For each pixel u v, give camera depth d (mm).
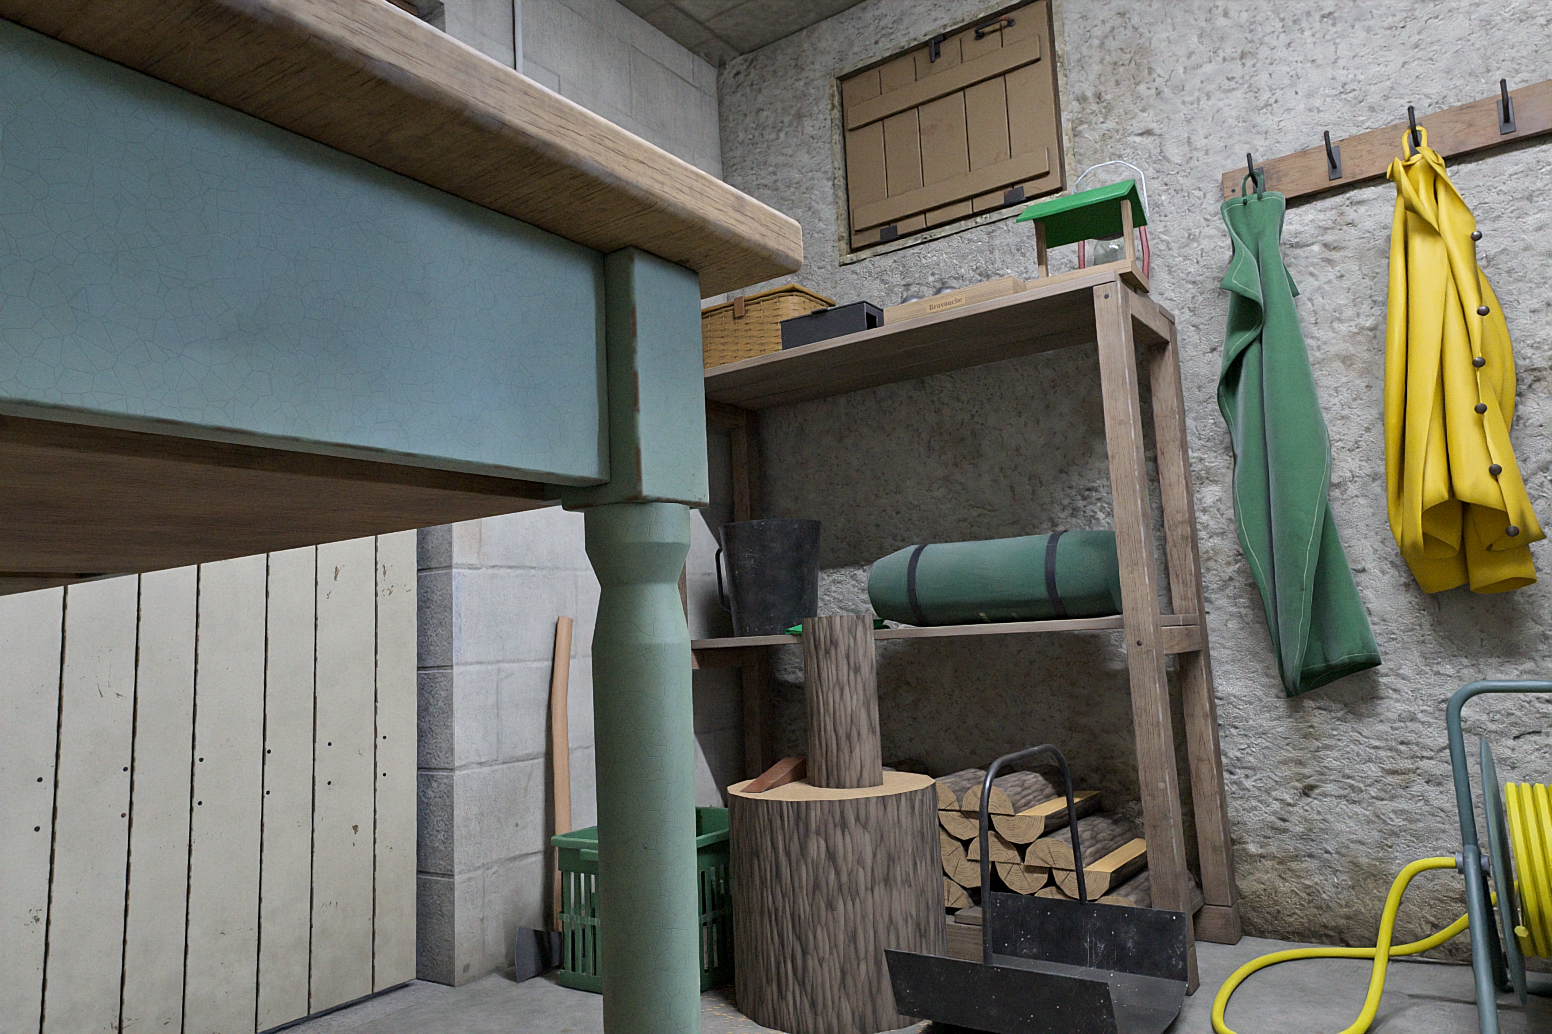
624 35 2792
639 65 2825
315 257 407
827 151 2870
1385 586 2028
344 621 2021
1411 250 1917
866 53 2817
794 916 1711
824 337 2369
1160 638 1906
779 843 1747
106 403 341
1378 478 2049
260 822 1850
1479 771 1927
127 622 1714
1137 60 2390
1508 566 1828
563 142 439
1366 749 2026
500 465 469
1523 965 1646
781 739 2797
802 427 2837
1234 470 2120
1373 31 2125
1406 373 1944
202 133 377
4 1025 1531
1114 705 2310
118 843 1669
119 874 1666
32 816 1583
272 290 391
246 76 369
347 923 1958
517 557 2283
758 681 2764
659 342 540
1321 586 2038
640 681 517
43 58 339
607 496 527
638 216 500
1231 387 2155
